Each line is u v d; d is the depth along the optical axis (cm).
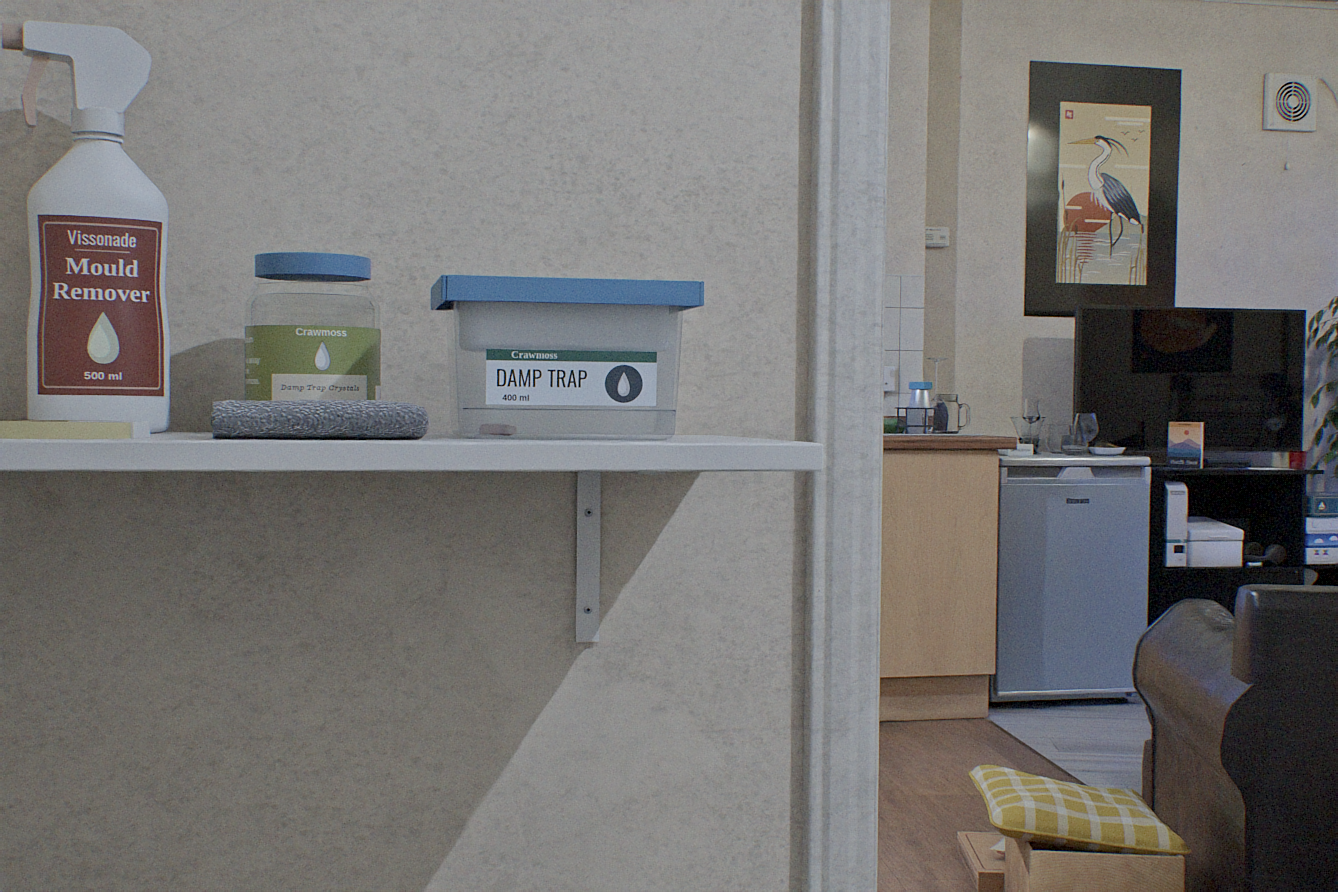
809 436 126.6
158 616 115.5
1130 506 536.5
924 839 370.3
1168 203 605.0
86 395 105.4
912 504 501.1
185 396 115.4
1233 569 563.7
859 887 128.4
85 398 105.4
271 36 116.1
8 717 113.3
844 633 126.9
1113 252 600.0
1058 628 531.1
